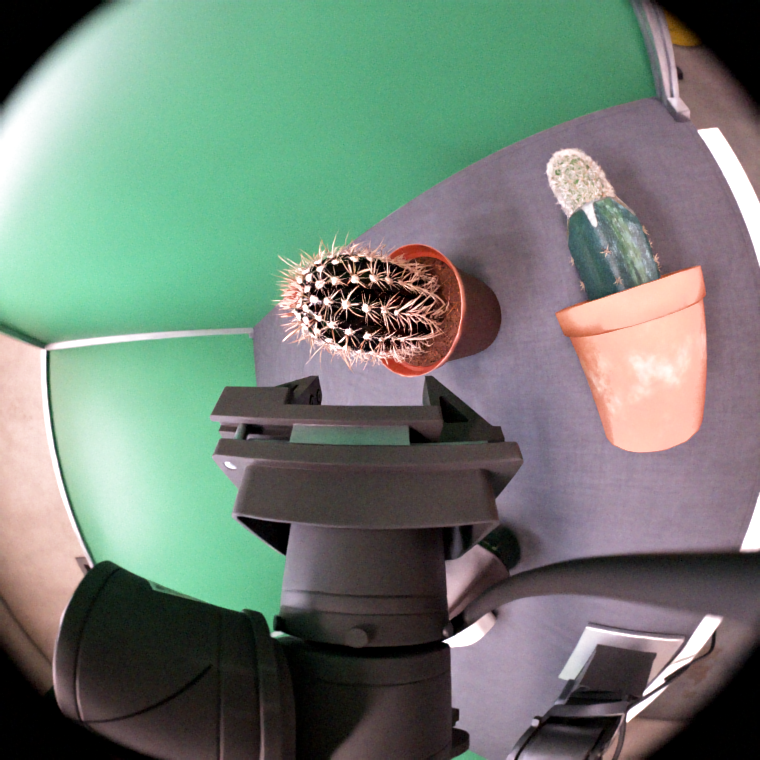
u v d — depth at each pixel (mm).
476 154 241
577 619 183
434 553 73
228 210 295
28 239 117
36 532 405
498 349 279
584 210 118
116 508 629
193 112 123
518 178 223
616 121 115
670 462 138
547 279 225
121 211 201
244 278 545
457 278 196
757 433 63
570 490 218
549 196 203
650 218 130
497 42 84
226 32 57
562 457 227
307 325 195
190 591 742
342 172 270
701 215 87
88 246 222
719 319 96
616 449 183
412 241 356
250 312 822
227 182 239
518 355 261
